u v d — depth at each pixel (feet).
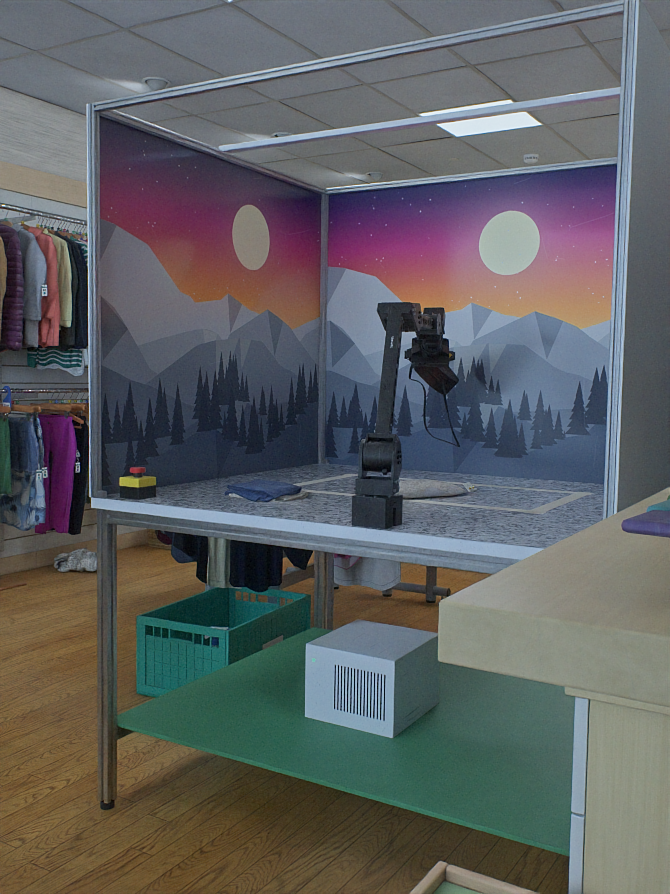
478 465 9.911
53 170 17.373
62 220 16.278
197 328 8.786
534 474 9.593
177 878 6.816
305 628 11.733
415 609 14.759
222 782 8.415
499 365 9.719
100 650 7.768
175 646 10.412
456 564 6.016
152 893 6.617
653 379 6.175
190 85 6.868
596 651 0.748
